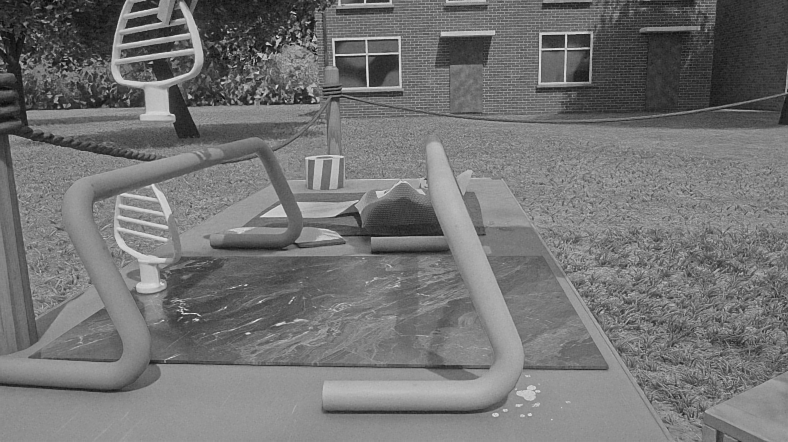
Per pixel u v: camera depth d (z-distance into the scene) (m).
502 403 0.450
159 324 0.612
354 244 0.924
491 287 0.411
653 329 2.094
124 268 0.829
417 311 0.630
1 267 0.545
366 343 0.554
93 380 0.474
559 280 0.728
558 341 0.546
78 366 0.481
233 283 0.739
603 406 0.441
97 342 0.571
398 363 0.512
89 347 0.559
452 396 0.430
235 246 0.912
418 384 0.437
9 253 0.549
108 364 0.481
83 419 0.441
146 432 0.423
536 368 0.504
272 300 0.675
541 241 0.909
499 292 0.416
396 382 0.441
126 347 0.464
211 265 0.818
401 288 0.703
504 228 1.000
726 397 1.625
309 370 0.512
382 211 0.939
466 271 0.410
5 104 0.532
